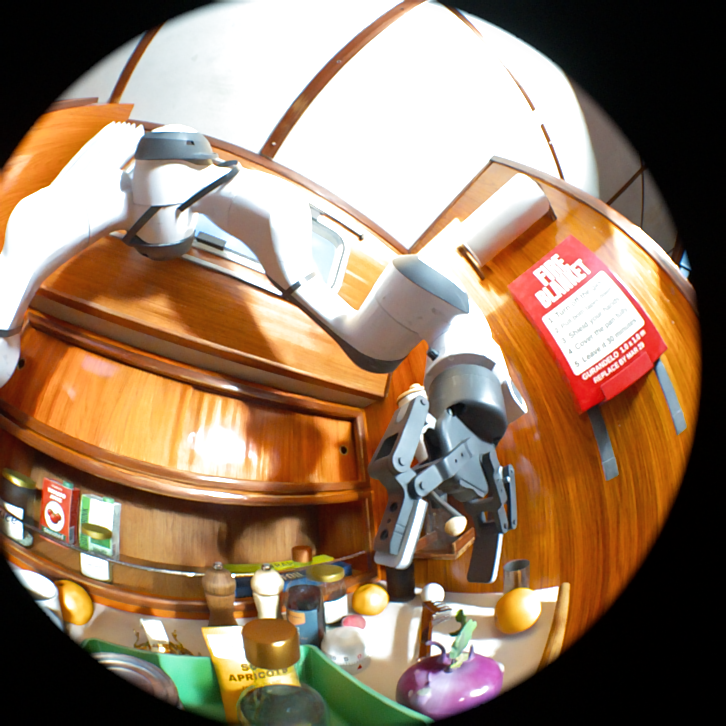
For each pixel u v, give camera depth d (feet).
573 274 0.614
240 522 1.672
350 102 0.942
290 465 1.489
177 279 1.078
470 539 0.781
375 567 1.200
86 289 0.747
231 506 1.718
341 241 1.698
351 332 0.944
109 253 0.808
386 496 1.539
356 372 1.775
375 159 1.388
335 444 1.817
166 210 0.628
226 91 0.706
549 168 1.013
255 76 0.647
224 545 1.447
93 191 0.340
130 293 0.923
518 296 0.937
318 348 1.592
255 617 0.651
